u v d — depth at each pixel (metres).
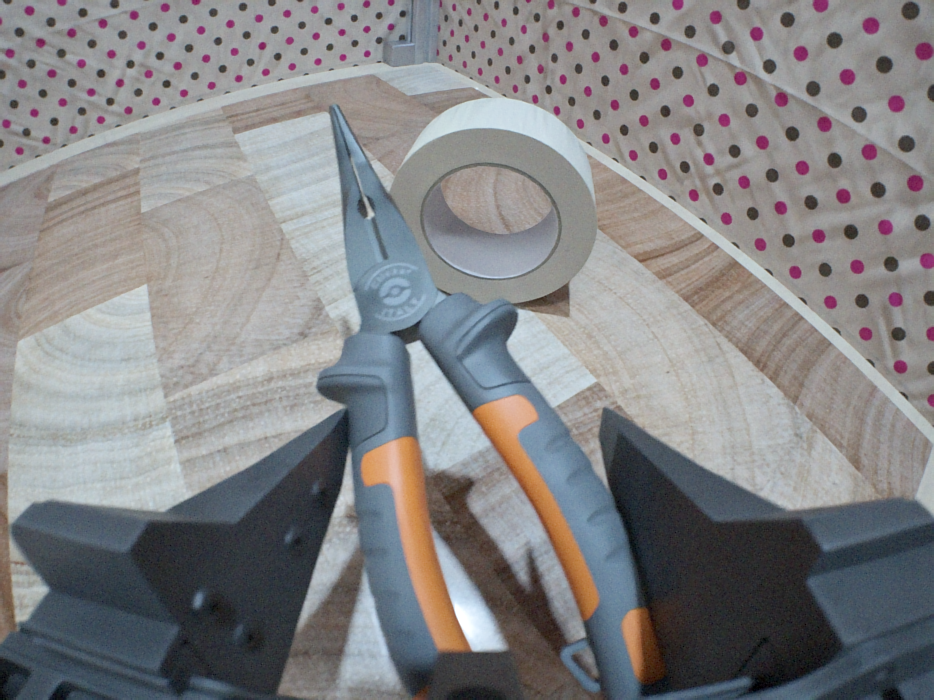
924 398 0.264
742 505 0.072
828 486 0.225
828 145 0.271
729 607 0.062
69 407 0.212
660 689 0.082
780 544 0.052
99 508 0.051
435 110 0.515
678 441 0.241
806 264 0.328
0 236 0.313
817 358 0.297
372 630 0.166
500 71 0.557
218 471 0.205
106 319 0.260
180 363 0.244
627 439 0.103
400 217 0.150
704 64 0.329
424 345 0.130
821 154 0.279
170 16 0.425
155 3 0.402
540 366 0.269
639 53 0.379
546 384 0.261
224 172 0.392
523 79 0.529
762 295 0.339
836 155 0.269
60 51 0.366
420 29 0.609
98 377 0.229
